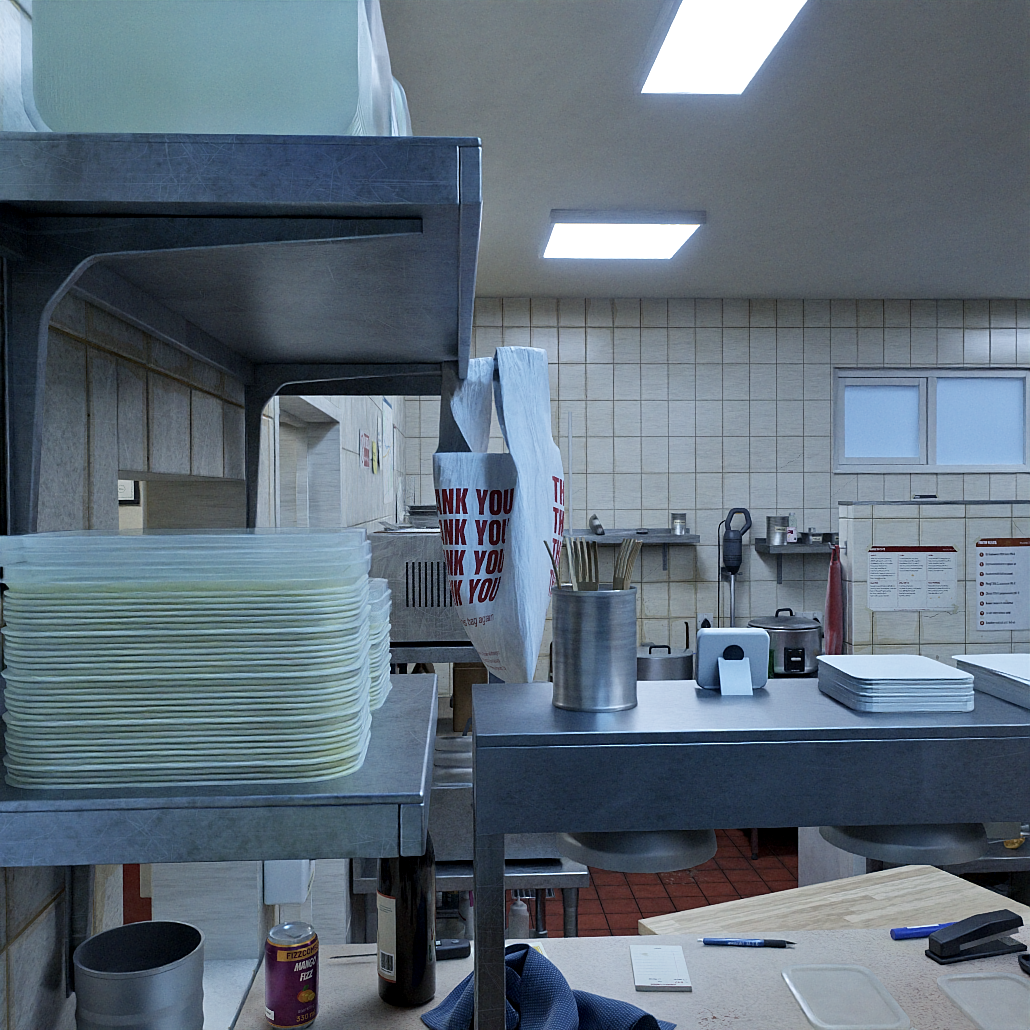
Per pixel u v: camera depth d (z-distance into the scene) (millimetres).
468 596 1283
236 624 486
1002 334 5818
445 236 703
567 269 4967
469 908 3452
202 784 485
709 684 1085
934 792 911
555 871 2665
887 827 974
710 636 1071
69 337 765
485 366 1304
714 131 3092
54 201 514
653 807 898
